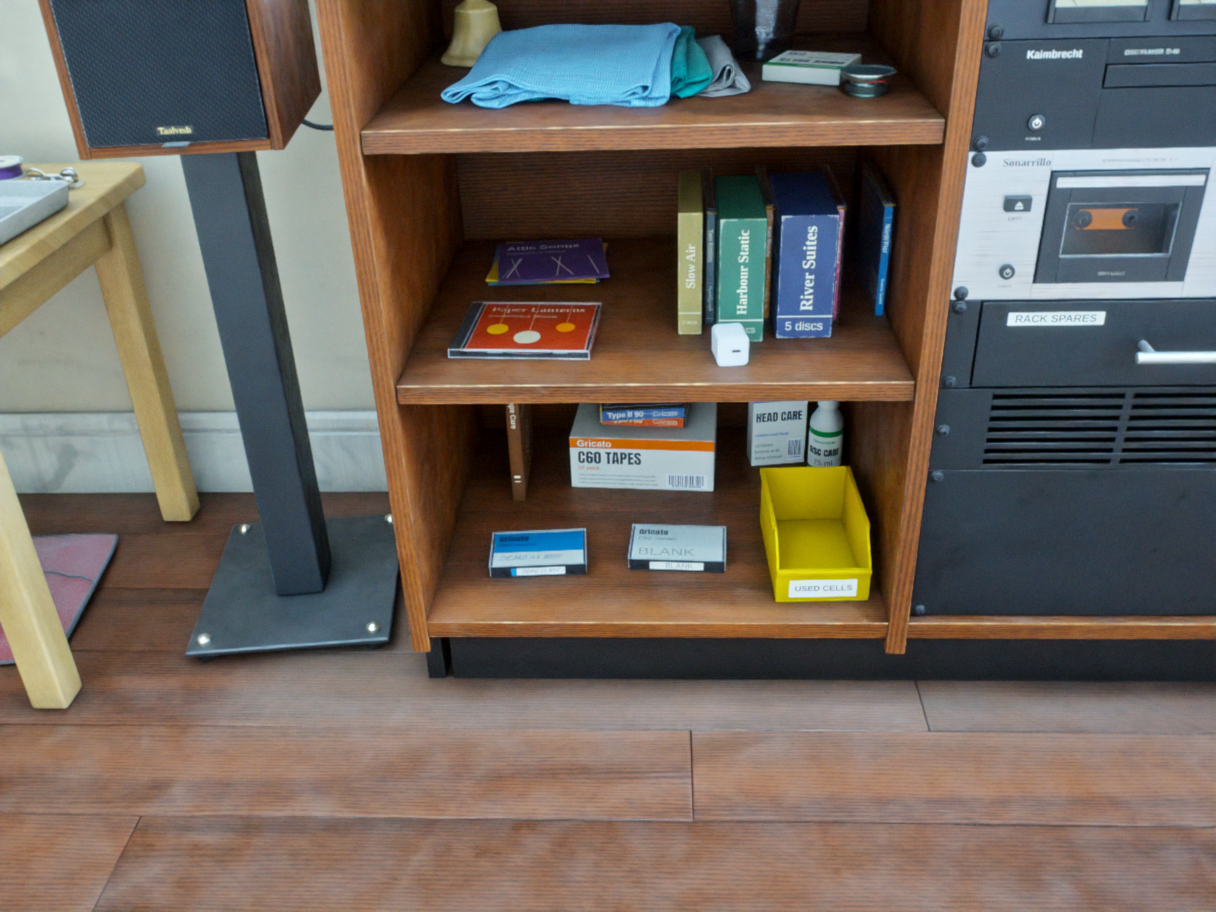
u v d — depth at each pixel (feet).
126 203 4.901
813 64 3.505
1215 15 2.912
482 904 3.432
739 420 5.151
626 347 3.743
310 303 5.100
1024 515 3.714
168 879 3.547
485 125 3.163
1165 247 3.250
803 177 3.904
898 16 3.696
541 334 3.783
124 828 3.736
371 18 3.286
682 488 4.702
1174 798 3.707
